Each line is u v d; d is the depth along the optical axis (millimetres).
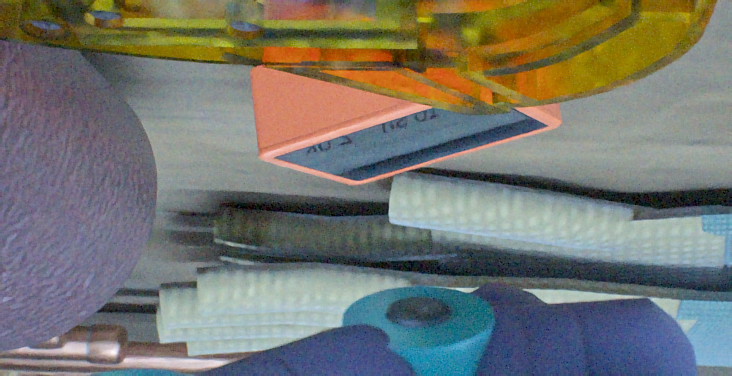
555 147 337
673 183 366
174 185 385
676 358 98
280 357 91
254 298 354
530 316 99
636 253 375
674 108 305
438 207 352
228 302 353
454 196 351
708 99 298
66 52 232
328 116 244
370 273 363
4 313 240
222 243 398
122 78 297
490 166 356
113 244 254
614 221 363
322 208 406
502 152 343
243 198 397
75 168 228
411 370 93
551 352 96
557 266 387
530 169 357
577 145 335
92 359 472
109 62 288
